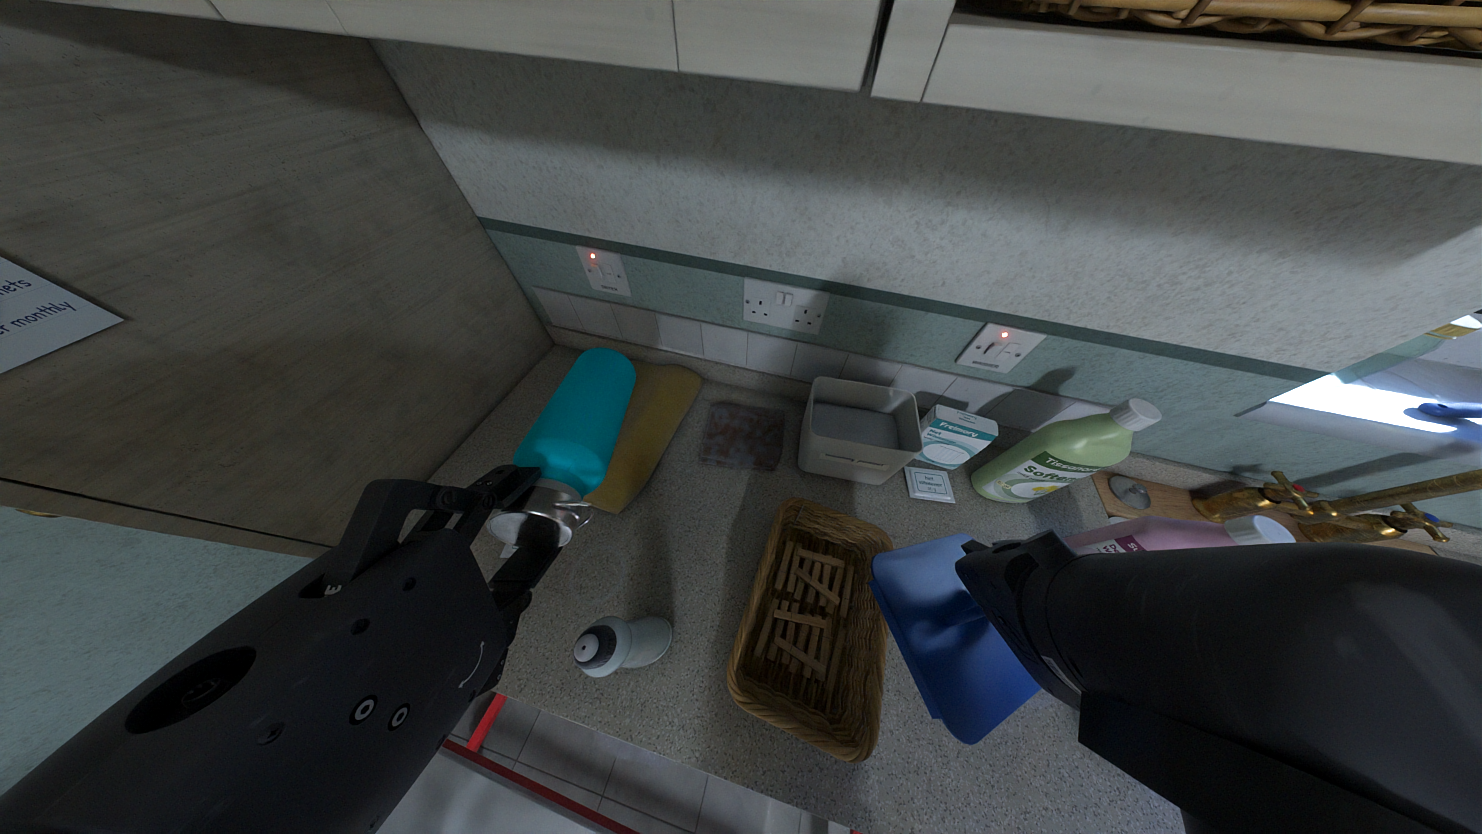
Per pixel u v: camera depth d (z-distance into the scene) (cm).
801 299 51.9
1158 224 34.3
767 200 42.3
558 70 37.1
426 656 13.8
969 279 43.6
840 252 45.2
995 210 36.9
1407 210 29.2
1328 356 39.9
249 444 37.8
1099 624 12.3
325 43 36.4
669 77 35.1
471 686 16.3
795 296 51.7
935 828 35.6
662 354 71.0
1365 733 6.4
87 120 26.0
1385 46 14.8
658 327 66.1
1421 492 44.9
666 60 11.7
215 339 34.0
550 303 68.9
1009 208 36.5
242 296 35.0
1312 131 9.3
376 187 43.2
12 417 25.9
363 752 11.5
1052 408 56.5
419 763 13.7
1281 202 30.8
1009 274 41.9
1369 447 47.8
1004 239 38.9
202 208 31.6
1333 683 6.8
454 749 44.7
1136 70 9.3
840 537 50.7
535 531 22.2
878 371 60.1
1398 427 44.4
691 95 35.8
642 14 11.0
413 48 39.1
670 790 95.3
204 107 30.5
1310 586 7.6
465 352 59.9
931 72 10.3
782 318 55.8
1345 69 8.4
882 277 46.5
